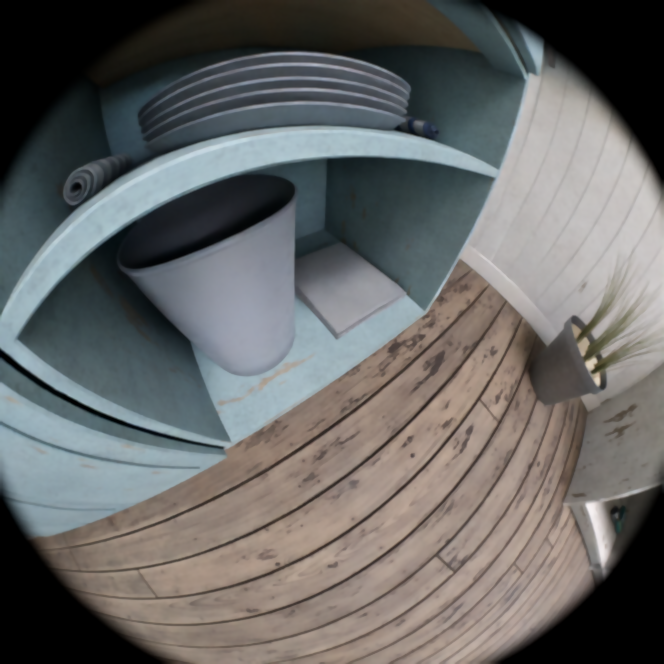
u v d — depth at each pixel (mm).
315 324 504
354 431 479
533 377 549
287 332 393
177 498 335
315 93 83
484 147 193
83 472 73
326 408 507
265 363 399
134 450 124
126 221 51
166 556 221
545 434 445
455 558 274
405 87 103
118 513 243
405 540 326
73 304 81
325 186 589
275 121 101
